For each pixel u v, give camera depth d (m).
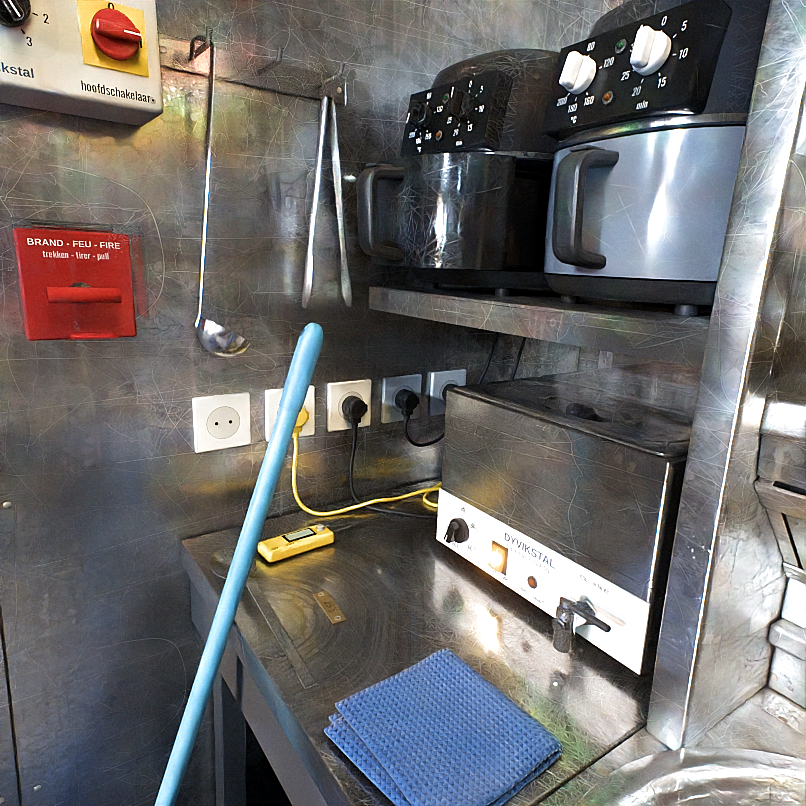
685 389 0.878
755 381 0.458
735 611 0.543
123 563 0.844
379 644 0.662
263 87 0.806
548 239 0.681
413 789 0.475
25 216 0.692
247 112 0.807
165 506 0.860
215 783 1.019
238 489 0.921
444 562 0.842
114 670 0.872
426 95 0.802
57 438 0.761
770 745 0.554
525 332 0.666
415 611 0.725
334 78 0.804
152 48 0.642
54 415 0.753
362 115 0.904
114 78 0.629
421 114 0.788
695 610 0.503
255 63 0.794
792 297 0.470
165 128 0.755
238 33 0.780
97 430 0.785
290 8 0.811
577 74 0.591
